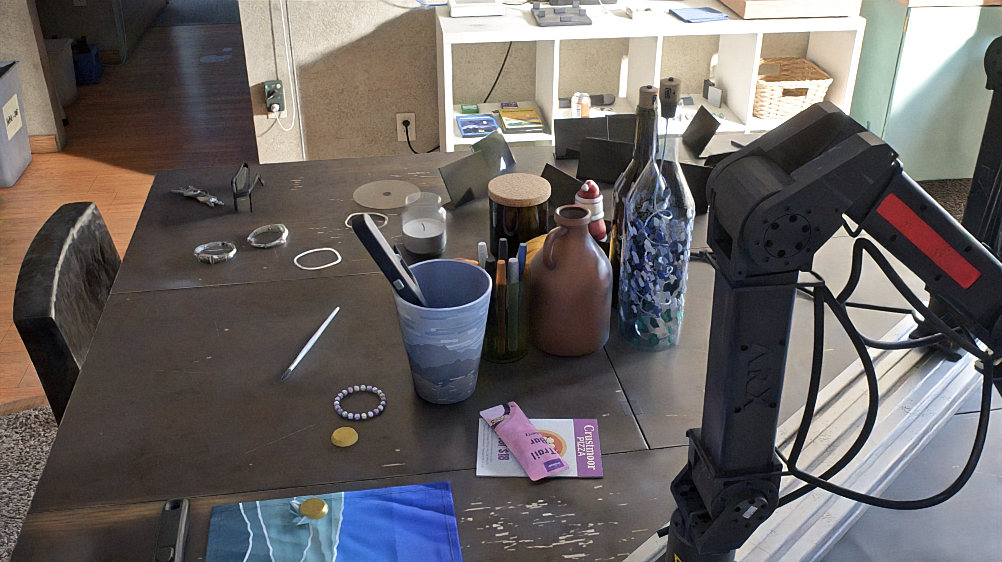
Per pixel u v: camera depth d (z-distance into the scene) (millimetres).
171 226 1570
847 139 642
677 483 854
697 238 1529
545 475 1031
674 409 1144
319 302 1360
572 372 1211
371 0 3383
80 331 1367
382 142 3656
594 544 953
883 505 741
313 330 1297
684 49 3627
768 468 782
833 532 926
